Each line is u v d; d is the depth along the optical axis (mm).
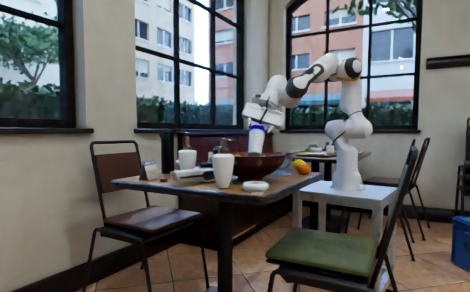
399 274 2135
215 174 1220
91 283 1996
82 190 1942
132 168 2012
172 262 2325
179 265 2274
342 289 1121
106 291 1904
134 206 2304
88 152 1968
